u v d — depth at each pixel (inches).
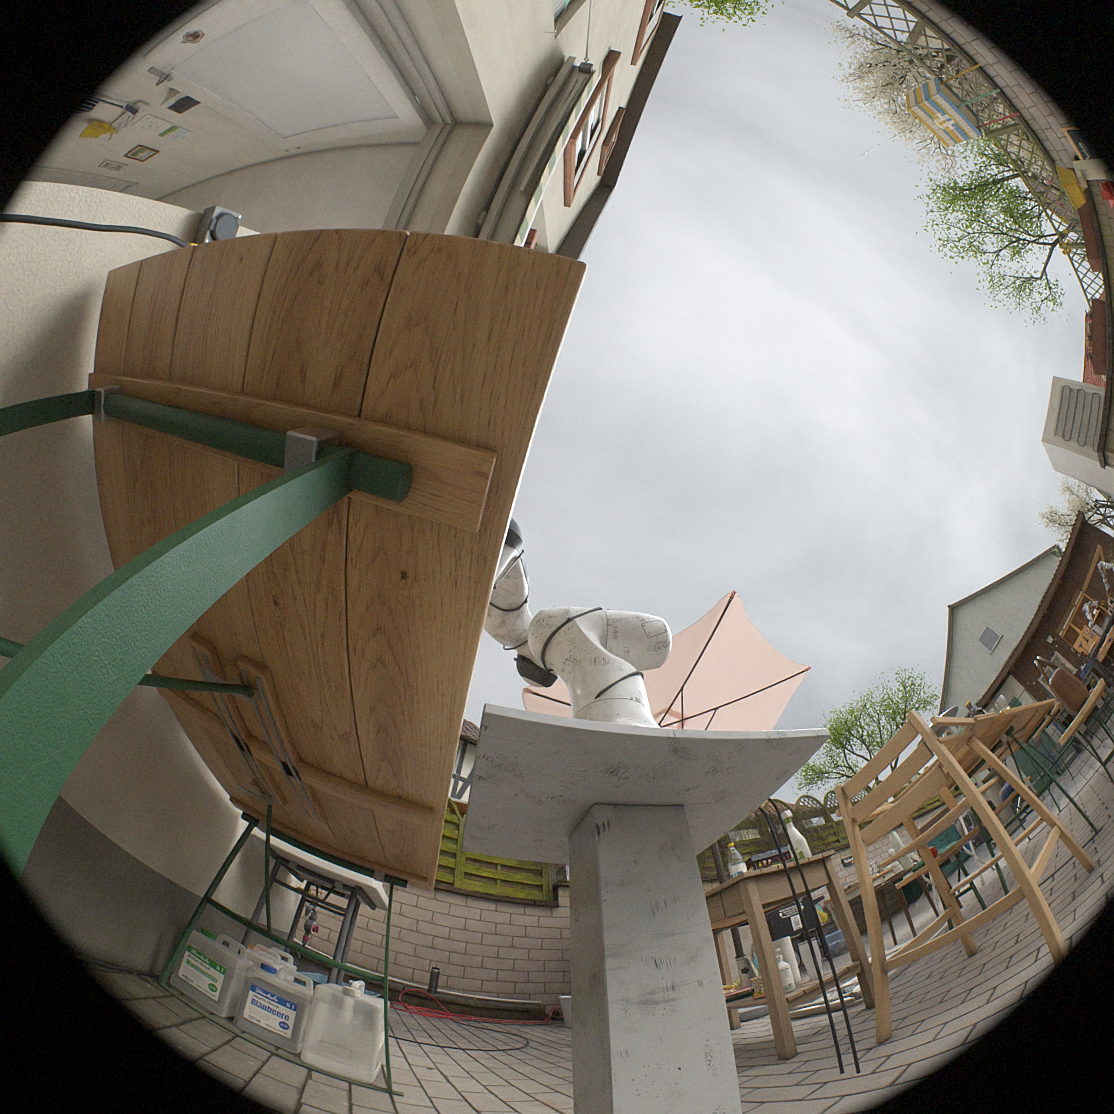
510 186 54.71
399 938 64.89
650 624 24.16
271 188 46.21
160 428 7.46
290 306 8.02
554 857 14.54
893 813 21.11
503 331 8.86
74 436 7.27
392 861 24.75
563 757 10.42
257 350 8.44
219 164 32.97
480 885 98.26
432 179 41.74
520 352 9.10
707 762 10.88
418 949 63.35
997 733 25.14
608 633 23.34
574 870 11.01
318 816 19.97
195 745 19.17
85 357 6.31
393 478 8.60
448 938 71.38
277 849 27.08
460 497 10.00
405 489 9.24
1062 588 98.42
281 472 9.52
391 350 8.90
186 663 14.32
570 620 23.36
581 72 39.97
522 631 31.89
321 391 9.21
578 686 19.35
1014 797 30.94
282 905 29.58
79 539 8.90
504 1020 39.22
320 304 8.13
